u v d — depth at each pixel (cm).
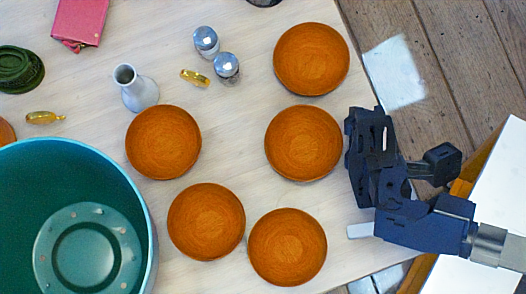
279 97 137.4
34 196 131.8
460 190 185.3
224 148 136.6
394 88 212.9
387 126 106.8
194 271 133.4
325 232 133.0
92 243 133.9
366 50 215.3
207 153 136.7
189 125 134.7
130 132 133.6
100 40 141.5
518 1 214.5
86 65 140.9
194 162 131.1
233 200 131.4
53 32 138.2
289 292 131.7
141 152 135.4
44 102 140.3
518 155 138.6
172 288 133.2
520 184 137.7
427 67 213.3
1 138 138.6
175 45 140.3
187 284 133.2
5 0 144.3
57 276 134.1
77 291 133.5
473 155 171.5
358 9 217.4
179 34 140.6
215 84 138.6
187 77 133.0
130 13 142.0
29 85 139.7
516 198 137.4
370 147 116.5
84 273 133.1
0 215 127.8
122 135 138.3
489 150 153.8
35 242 135.5
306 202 134.1
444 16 215.2
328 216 133.4
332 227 133.0
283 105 137.1
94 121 139.1
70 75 140.8
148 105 136.1
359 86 136.7
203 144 137.0
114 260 133.3
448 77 212.4
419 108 211.5
